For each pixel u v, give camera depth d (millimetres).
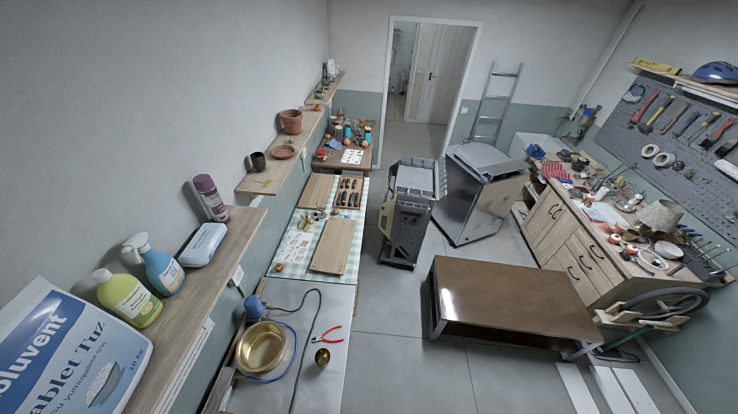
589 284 2101
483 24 2779
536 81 3129
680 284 1801
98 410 545
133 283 683
